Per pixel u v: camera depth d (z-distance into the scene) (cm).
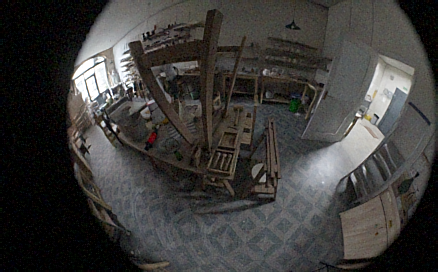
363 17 66.8
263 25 228.7
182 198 93.3
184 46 23.7
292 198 109.4
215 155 63.0
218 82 343.7
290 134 210.8
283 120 249.8
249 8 198.6
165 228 54.2
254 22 224.9
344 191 106.7
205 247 52.1
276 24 223.3
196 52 25.1
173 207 80.2
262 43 261.4
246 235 71.7
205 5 186.2
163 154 55.3
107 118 66.7
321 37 223.5
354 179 99.5
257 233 74.3
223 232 71.6
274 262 43.1
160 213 66.9
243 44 65.2
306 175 136.9
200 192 105.8
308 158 163.1
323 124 175.7
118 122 47.5
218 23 21.0
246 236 70.7
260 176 78.0
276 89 344.5
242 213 92.9
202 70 28.1
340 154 169.3
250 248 58.9
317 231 68.4
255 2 185.7
